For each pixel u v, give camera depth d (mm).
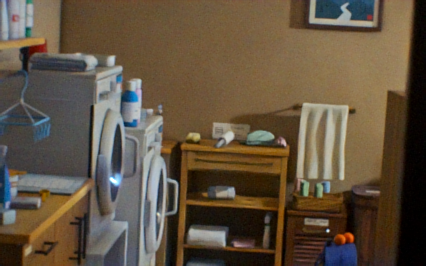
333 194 5789
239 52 5862
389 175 4689
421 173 1161
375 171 5915
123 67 5902
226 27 5847
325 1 5791
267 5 5821
